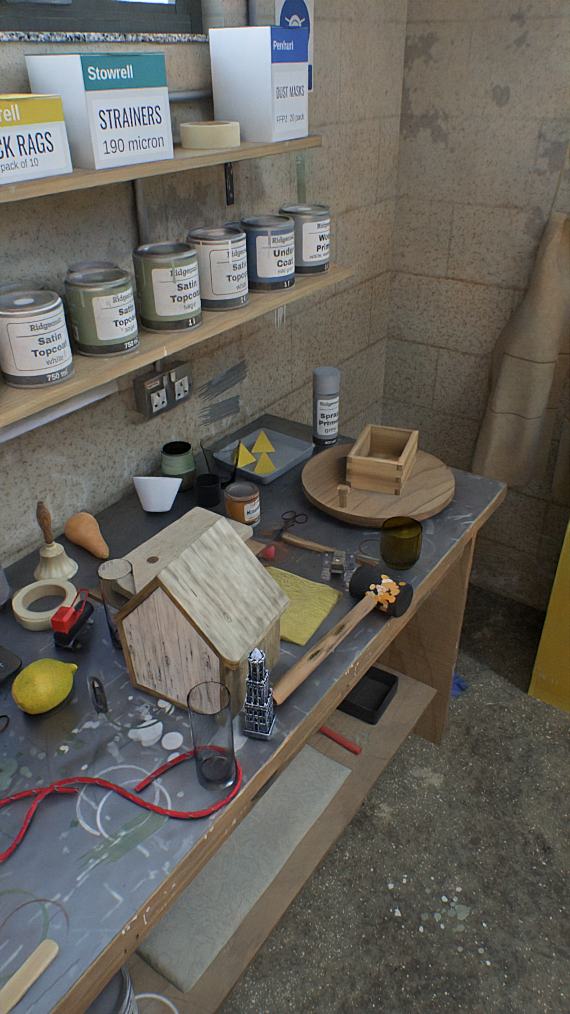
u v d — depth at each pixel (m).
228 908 1.478
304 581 1.343
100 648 1.205
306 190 1.835
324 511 1.504
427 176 2.133
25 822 0.923
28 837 0.914
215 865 1.557
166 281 1.183
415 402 2.511
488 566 2.644
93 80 1.045
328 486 1.558
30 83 1.101
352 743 1.810
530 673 2.330
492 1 1.836
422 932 1.649
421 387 2.469
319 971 1.582
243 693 1.073
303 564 1.395
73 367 1.081
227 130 1.312
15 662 1.155
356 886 1.743
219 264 1.288
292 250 1.418
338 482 1.572
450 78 1.975
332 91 1.800
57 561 1.352
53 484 1.440
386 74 1.975
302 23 1.626
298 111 1.447
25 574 1.382
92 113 1.061
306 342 2.054
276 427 1.911
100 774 0.991
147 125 1.145
